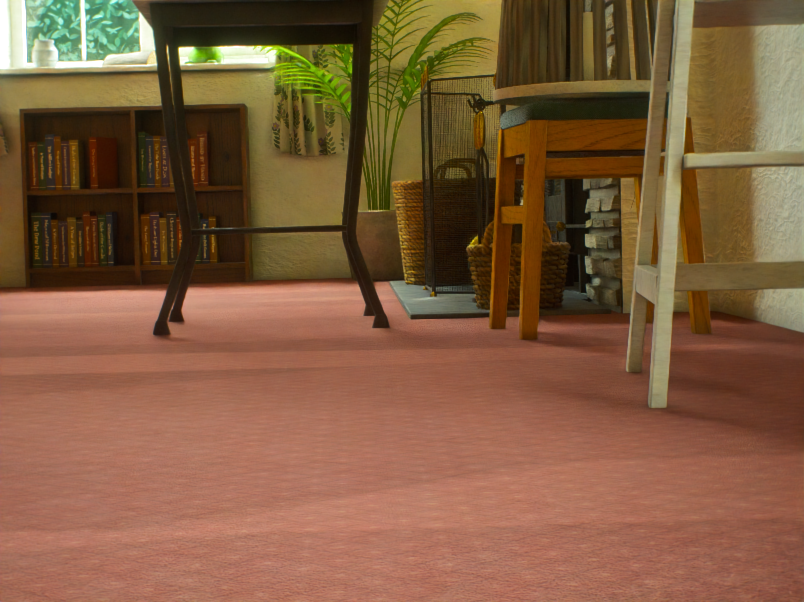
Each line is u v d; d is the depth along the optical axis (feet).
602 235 13.792
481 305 13.568
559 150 10.685
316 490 4.903
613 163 10.724
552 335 10.967
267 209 23.062
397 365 9.046
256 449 5.837
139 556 3.989
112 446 6.018
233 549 4.046
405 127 23.062
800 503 4.482
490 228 13.228
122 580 3.722
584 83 10.598
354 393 7.642
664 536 4.064
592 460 5.365
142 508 4.672
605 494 4.706
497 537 4.108
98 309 16.096
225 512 4.571
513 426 6.285
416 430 6.241
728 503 4.508
